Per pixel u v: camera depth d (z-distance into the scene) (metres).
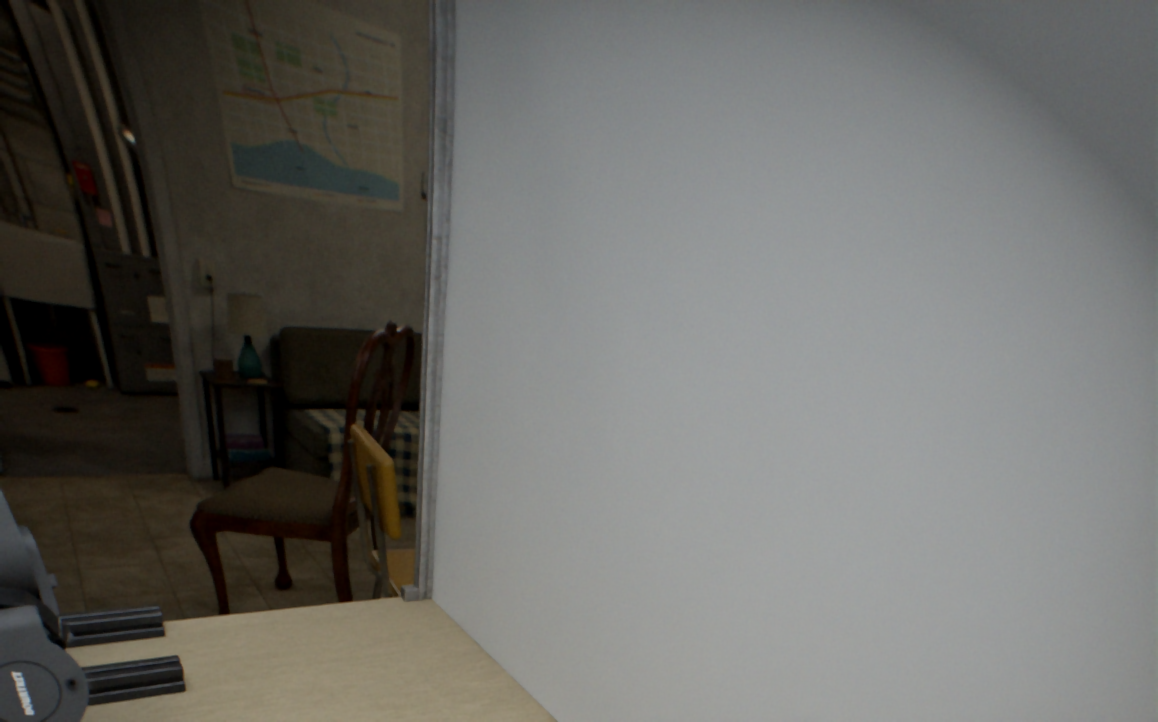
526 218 0.729
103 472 4.176
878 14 0.441
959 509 0.427
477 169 0.788
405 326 2.442
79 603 2.850
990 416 0.406
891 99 0.434
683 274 0.571
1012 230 0.392
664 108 0.564
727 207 0.527
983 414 0.409
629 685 0.718
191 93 3.528
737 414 0.550
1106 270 0.367
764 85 0.495
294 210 3.858
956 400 0.419
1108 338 0.366
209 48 3.504
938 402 0.427
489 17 0.732
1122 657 0.376
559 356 0.723
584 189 0.651
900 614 0.468
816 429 0.496
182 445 4.786
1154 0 0.365
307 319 4.122
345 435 2.308
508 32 0.710
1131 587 0.369
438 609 1.066
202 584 3.098
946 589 0.441
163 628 0.913
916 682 0.467
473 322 0.850
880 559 0.473
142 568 3.170
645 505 0.653
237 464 3.993
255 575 3.228
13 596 0.426
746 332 0.531
